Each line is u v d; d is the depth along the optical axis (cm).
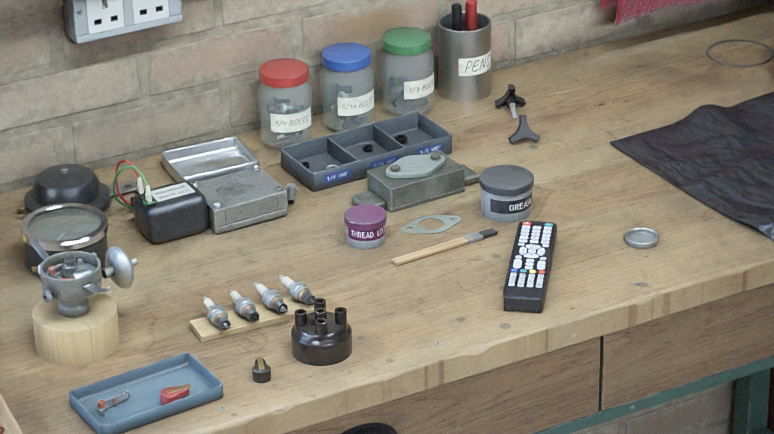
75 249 269.9
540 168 295.5
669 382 278.8
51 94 291.1
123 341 259.2
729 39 330.4
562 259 273.9
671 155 296.9
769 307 281.7
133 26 288.1
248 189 284.1
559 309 263.4
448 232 280.6
